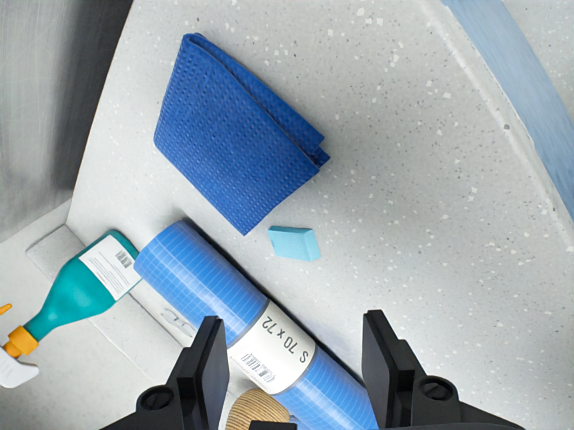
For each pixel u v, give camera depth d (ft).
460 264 0.674
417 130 0.563
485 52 0.794
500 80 0.782
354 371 1.145
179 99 0.745
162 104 0.785
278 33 0.583
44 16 0.662
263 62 0.633
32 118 0.961
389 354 0.339
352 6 0.496
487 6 1.303
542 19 2.336
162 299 1.699
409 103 0.543
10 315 1.576
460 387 0.906
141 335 1.884
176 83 0.710
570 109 2.599
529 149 0.531
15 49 0.677
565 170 1.019
